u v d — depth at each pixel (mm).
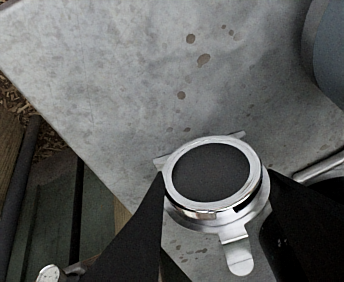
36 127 1057
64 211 1002
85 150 170
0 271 657
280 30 148
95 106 155
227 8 137
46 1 122
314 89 174
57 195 1073
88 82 146
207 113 170
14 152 1010
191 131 176
